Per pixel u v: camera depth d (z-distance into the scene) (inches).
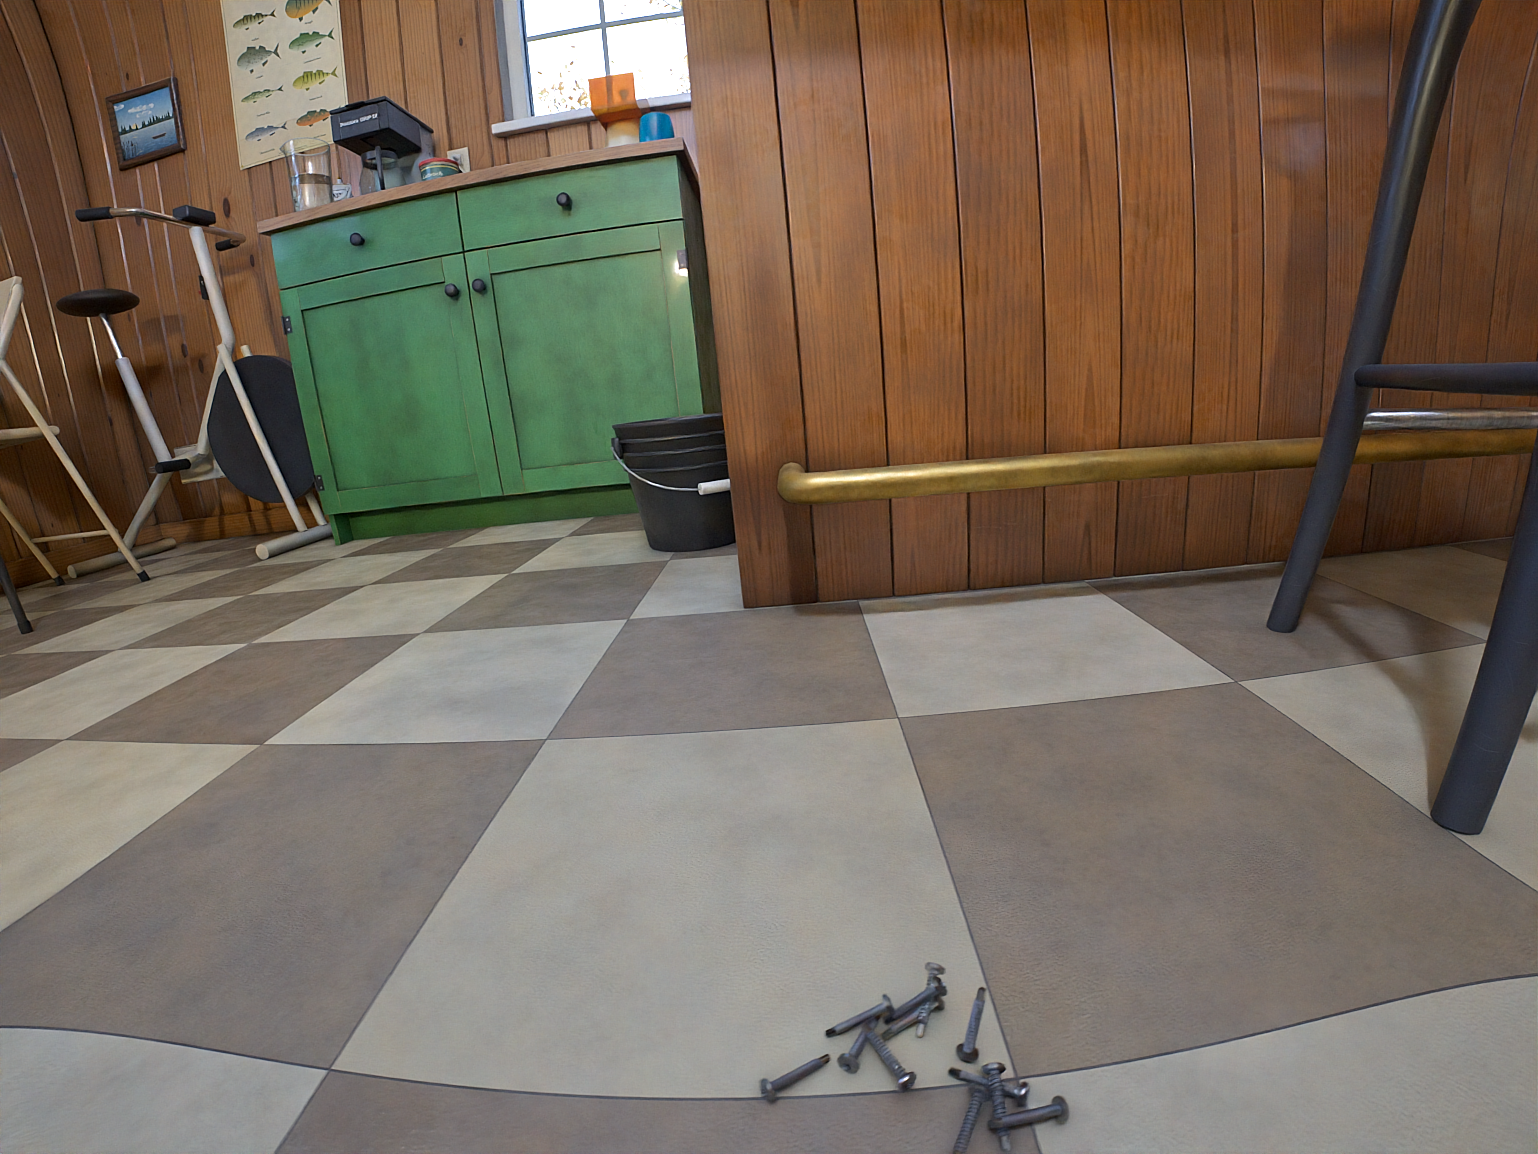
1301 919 10.31
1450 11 13.70
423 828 16.25
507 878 14.22
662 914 12.89
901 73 25.39
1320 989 8.82
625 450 44.75
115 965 11.03
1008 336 28.33
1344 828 12.31
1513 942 8.67
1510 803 11.67
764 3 24.72
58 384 66.51
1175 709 18.53
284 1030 9.89
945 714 20.06
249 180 69.31
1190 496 30.04
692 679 24.53
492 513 65.67
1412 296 26.77
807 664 24.93
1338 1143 6.60
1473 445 23.48
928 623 27.91
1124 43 24.53
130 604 46.43
